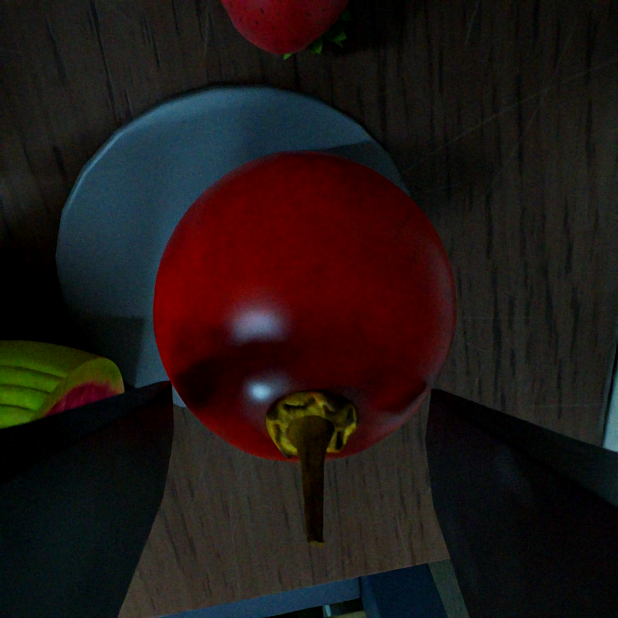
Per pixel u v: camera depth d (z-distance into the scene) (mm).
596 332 220
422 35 167
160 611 260
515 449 108
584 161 189
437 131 179
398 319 137
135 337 196
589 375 229
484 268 202
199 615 404
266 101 168
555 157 188
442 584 523
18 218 176
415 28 166
